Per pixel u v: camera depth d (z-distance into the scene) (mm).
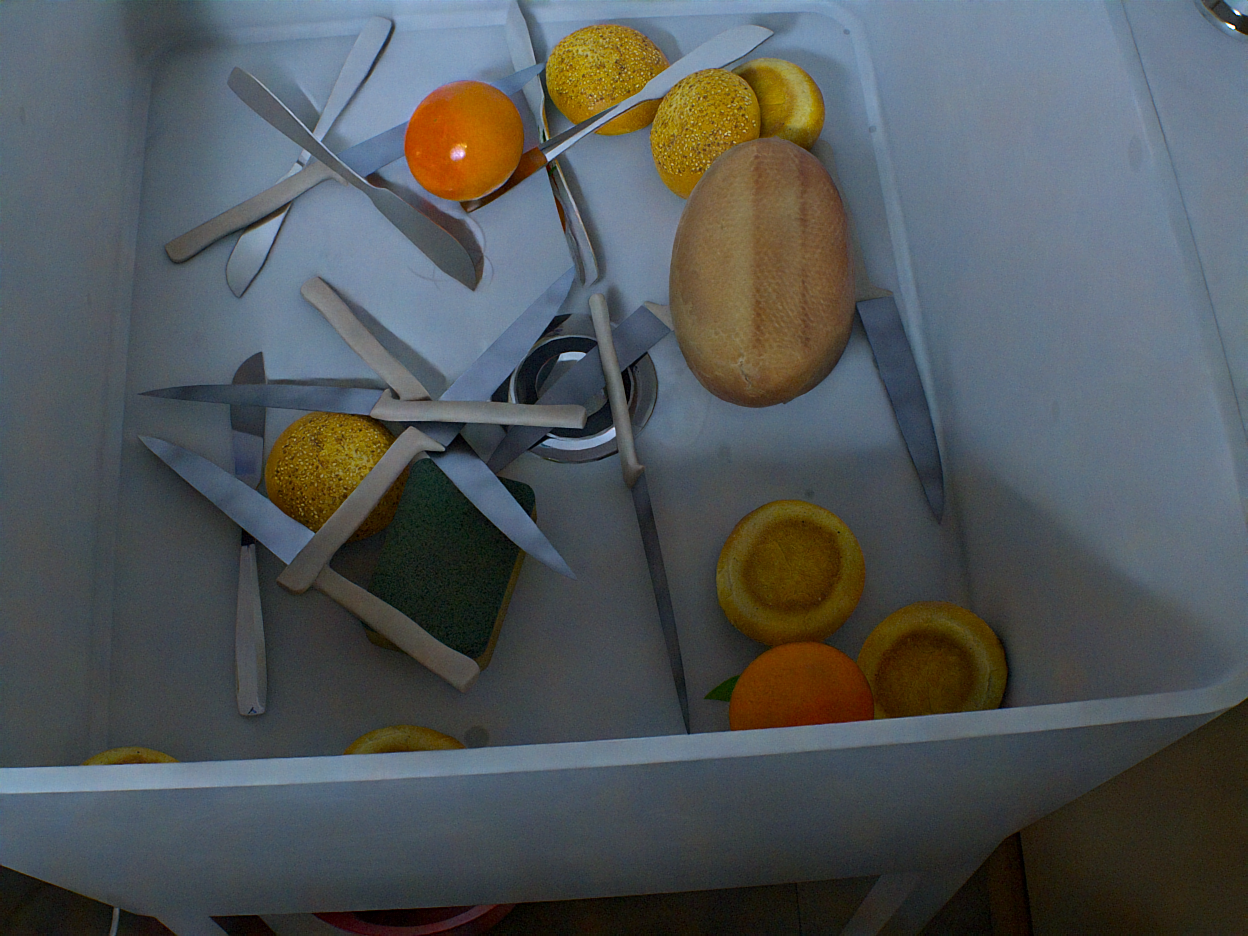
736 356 815
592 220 935
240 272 919
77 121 856
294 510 831
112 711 811
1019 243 736
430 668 772
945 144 841
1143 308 599
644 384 889
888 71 944
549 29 995
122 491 863
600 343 886
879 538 853
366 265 923
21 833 550
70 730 774
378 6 985
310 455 831
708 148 894
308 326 906
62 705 766
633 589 841
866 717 763
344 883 697
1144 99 593
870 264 924
